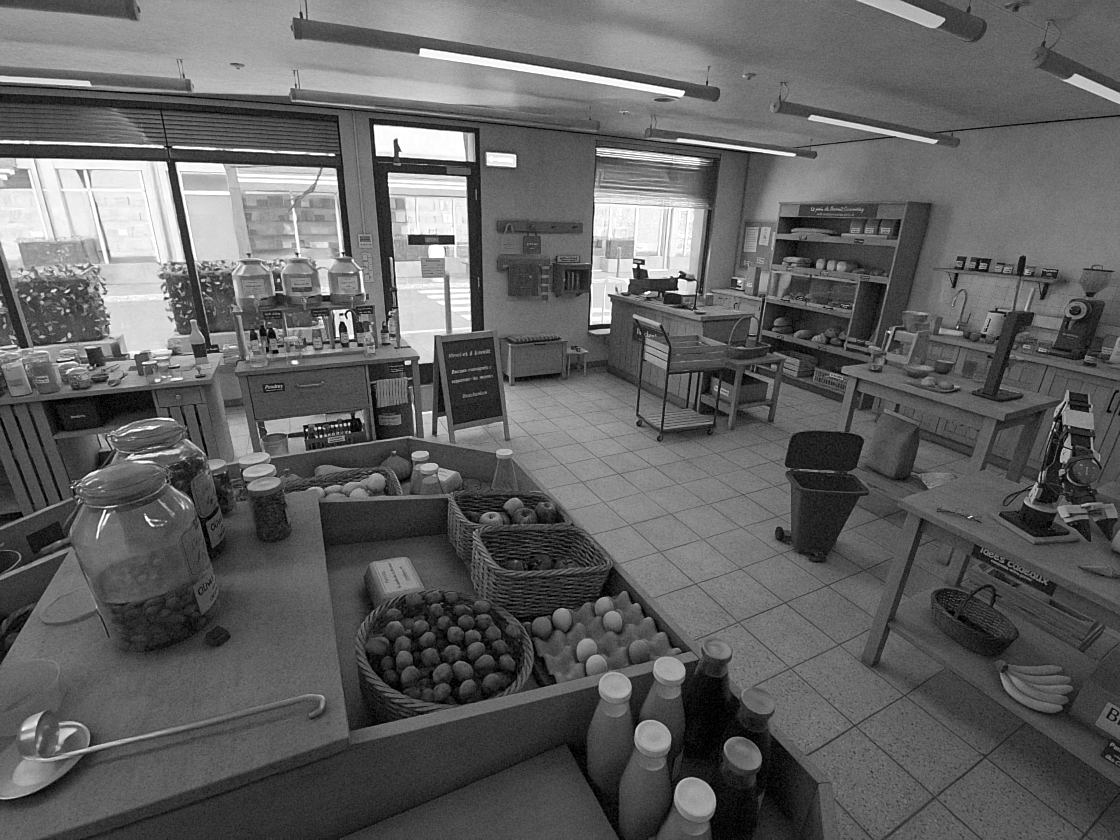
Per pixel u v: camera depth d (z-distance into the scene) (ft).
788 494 11.485
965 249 14.611
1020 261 7.985
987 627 6.460
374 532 4.744
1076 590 4.708
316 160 14.636
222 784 2.120
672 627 3.678
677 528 10.095
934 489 6.454
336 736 2.326
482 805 2.716
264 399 10.684
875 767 5.598
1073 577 4.798
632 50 9.010
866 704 6.377
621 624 3.725
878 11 6.854
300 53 9.460
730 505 10.974
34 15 7.310
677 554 9.296
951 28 5.825
